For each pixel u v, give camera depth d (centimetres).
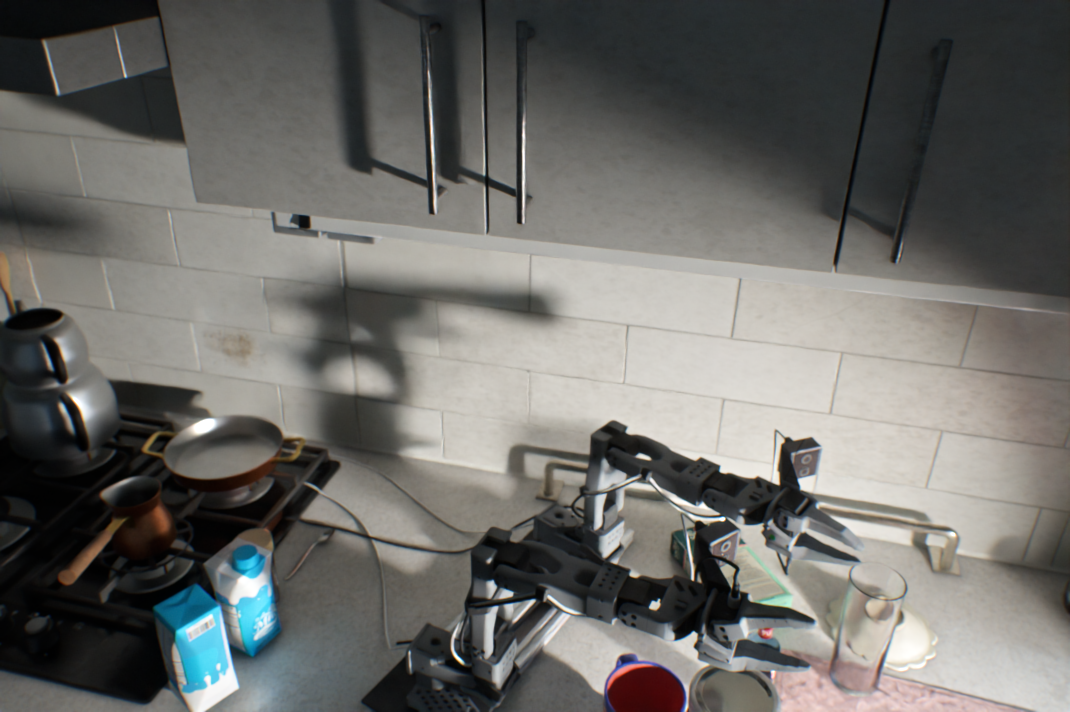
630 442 107.7
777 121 78.6
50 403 136.8
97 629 114.9
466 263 130.6
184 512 130.4
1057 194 75.5
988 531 128.3
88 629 114.9
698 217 84.6
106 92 133.4
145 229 143.5
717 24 76.2
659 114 81.1
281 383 151.2
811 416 127.2
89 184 142.3
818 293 118.3
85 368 141.2
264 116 92.1
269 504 137.7
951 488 126.6
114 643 112.8
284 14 86.3
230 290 144.8
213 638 99.5
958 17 71.3
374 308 138.8
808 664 79.5
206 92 92.6
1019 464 122.2
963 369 118.0
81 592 120.7
